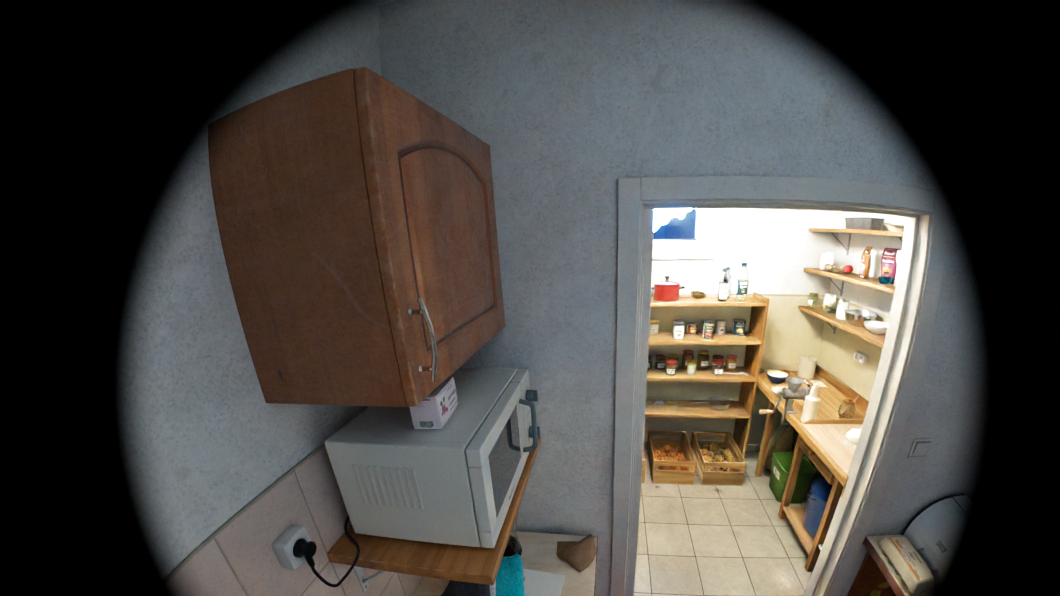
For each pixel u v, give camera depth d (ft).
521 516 4.862
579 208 3.395
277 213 1.734
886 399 3.728
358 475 2.555
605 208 3.364
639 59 2.859
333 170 1.622
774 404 8.522
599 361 3.920
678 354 10.441
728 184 3.103
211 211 1.748
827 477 6.438
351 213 1.689
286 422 2.365
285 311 1.936
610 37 2.819
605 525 4.724
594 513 4.676
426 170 2.071
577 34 2.843
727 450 10.435
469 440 2.446
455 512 2.553
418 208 2.007
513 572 3.969
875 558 3.998
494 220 3.357
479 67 3.040
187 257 1.642
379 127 1.594
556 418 4.246
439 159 2.225
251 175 1.674
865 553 4.370
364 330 1.910
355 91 1.487
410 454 2.418
